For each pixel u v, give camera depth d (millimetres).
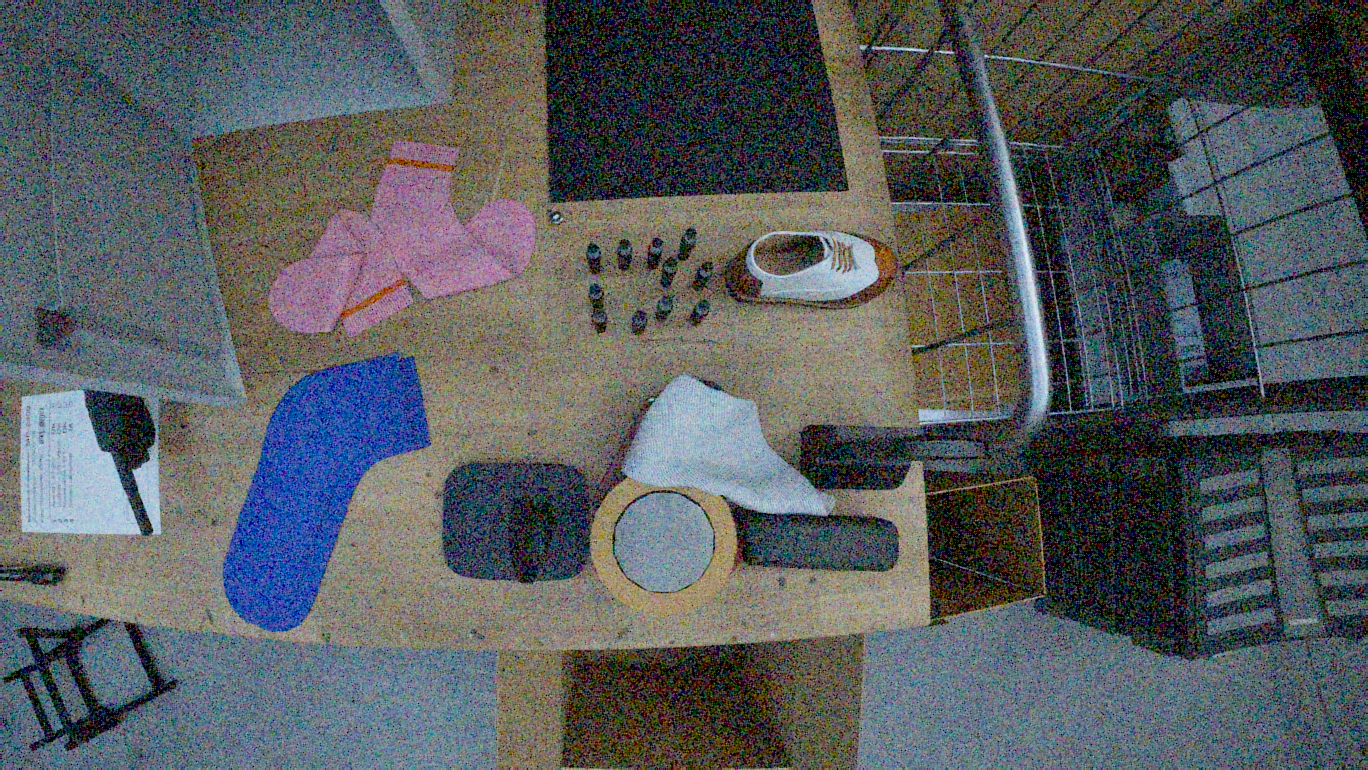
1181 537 815
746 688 1122
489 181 508
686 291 485
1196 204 1383
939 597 1000
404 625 453
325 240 492
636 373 476
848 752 653
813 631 439
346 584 460
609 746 889
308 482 470
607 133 506
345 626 455
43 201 321
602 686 1143
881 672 1249
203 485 478
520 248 494
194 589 464
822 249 473
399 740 1272
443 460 472
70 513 478
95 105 373
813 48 512
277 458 474
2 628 1344
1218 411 686
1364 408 548
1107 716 1187
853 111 504
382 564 462
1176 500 832
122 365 362
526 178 506
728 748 875
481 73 525
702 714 1008
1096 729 1184
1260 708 1156
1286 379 1288
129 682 1311
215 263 509
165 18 472
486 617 452
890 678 1246
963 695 1227
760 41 515
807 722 772
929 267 1181
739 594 446
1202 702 1169
